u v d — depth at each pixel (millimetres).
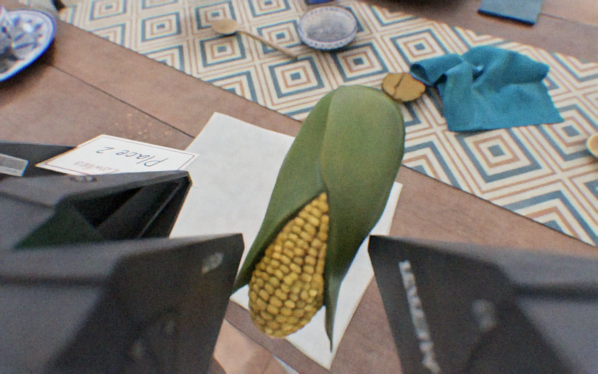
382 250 109
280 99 403
